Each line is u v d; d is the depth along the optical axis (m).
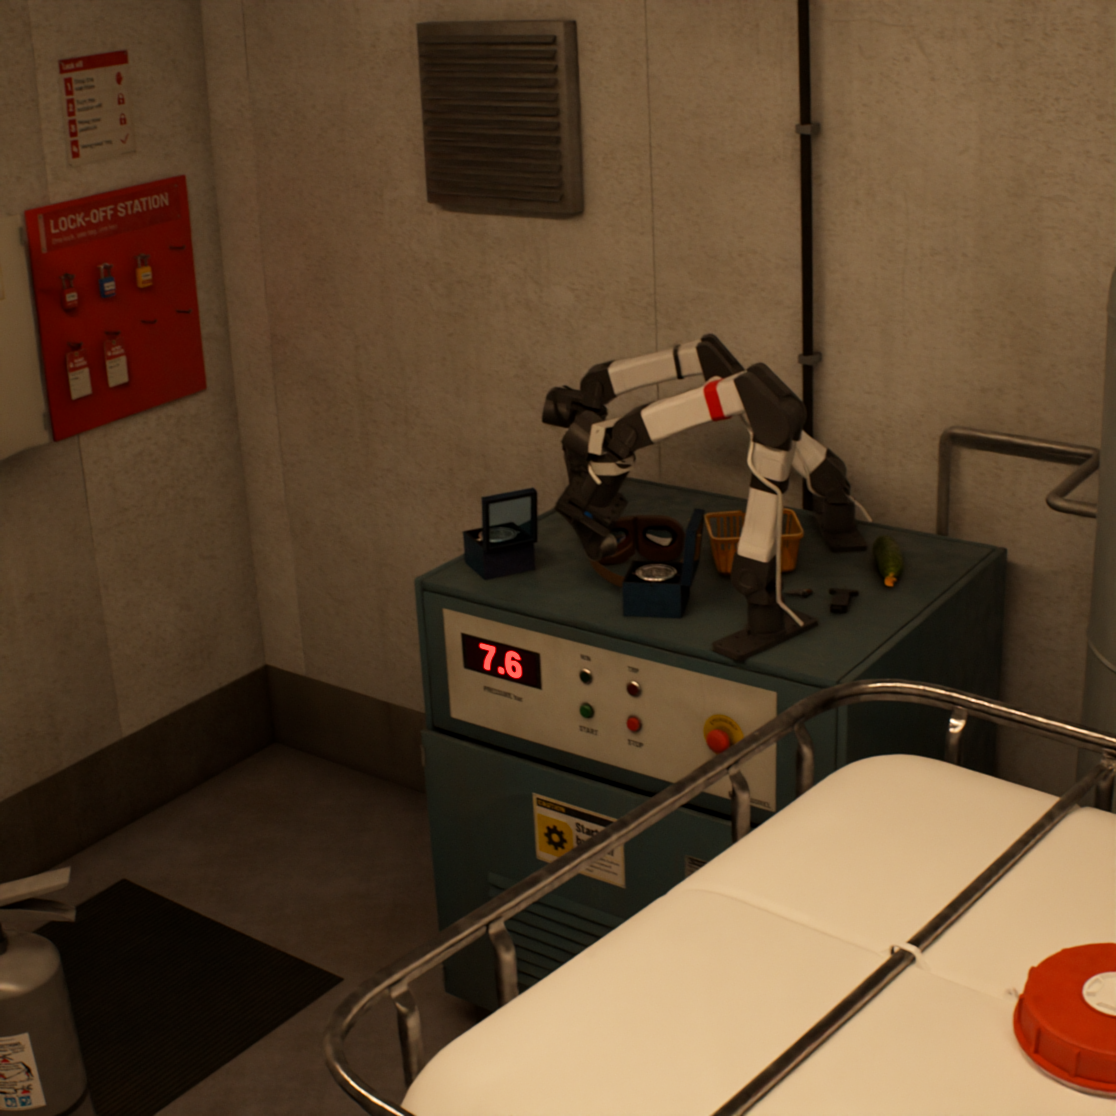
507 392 3.846
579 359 3.696
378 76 3.784
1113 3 2.765
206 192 4.184
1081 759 2.745
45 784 4.067
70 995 3.597
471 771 3.184
